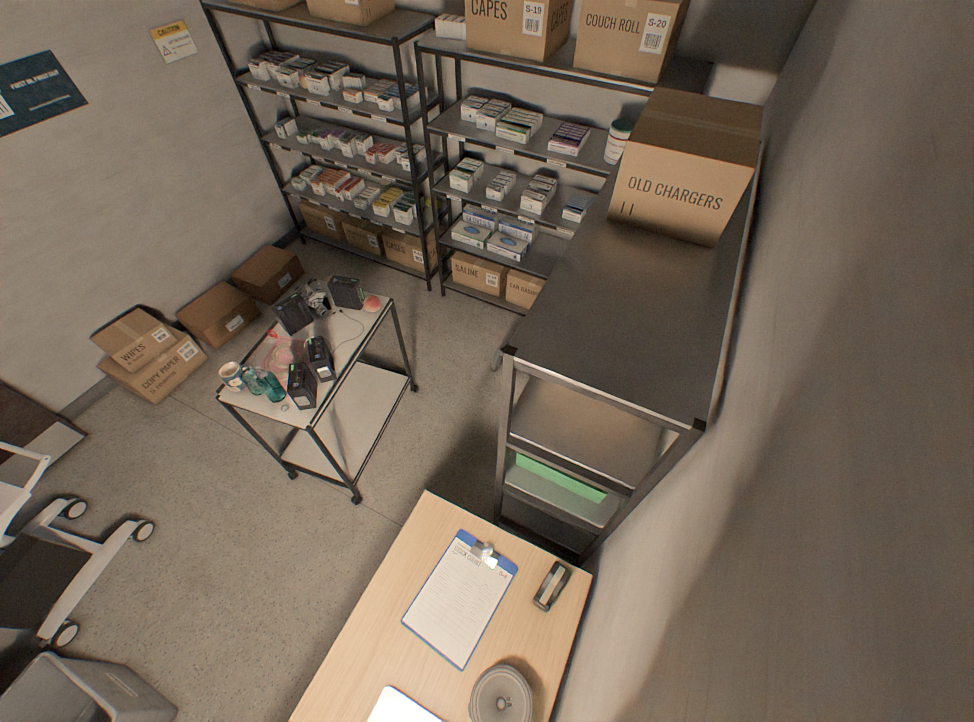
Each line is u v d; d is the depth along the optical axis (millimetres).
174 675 1884
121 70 2264
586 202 2401
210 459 2499
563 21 1874
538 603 1243
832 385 446
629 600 892
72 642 1957
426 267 3171
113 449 2533
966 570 239
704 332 904
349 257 3612
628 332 903
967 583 236
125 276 2629
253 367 1629
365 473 2458
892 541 295
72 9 2026
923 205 415
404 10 2291
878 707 259
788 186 937
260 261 3280
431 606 1283
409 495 2382
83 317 2507
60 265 2324
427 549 1387
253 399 1751
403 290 3374
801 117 1078
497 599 1296
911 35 609
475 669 1193
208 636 1970
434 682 1175
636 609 818
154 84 2413
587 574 1344
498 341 3066
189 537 2233
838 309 497
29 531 2093
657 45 1619
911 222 423
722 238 1102
